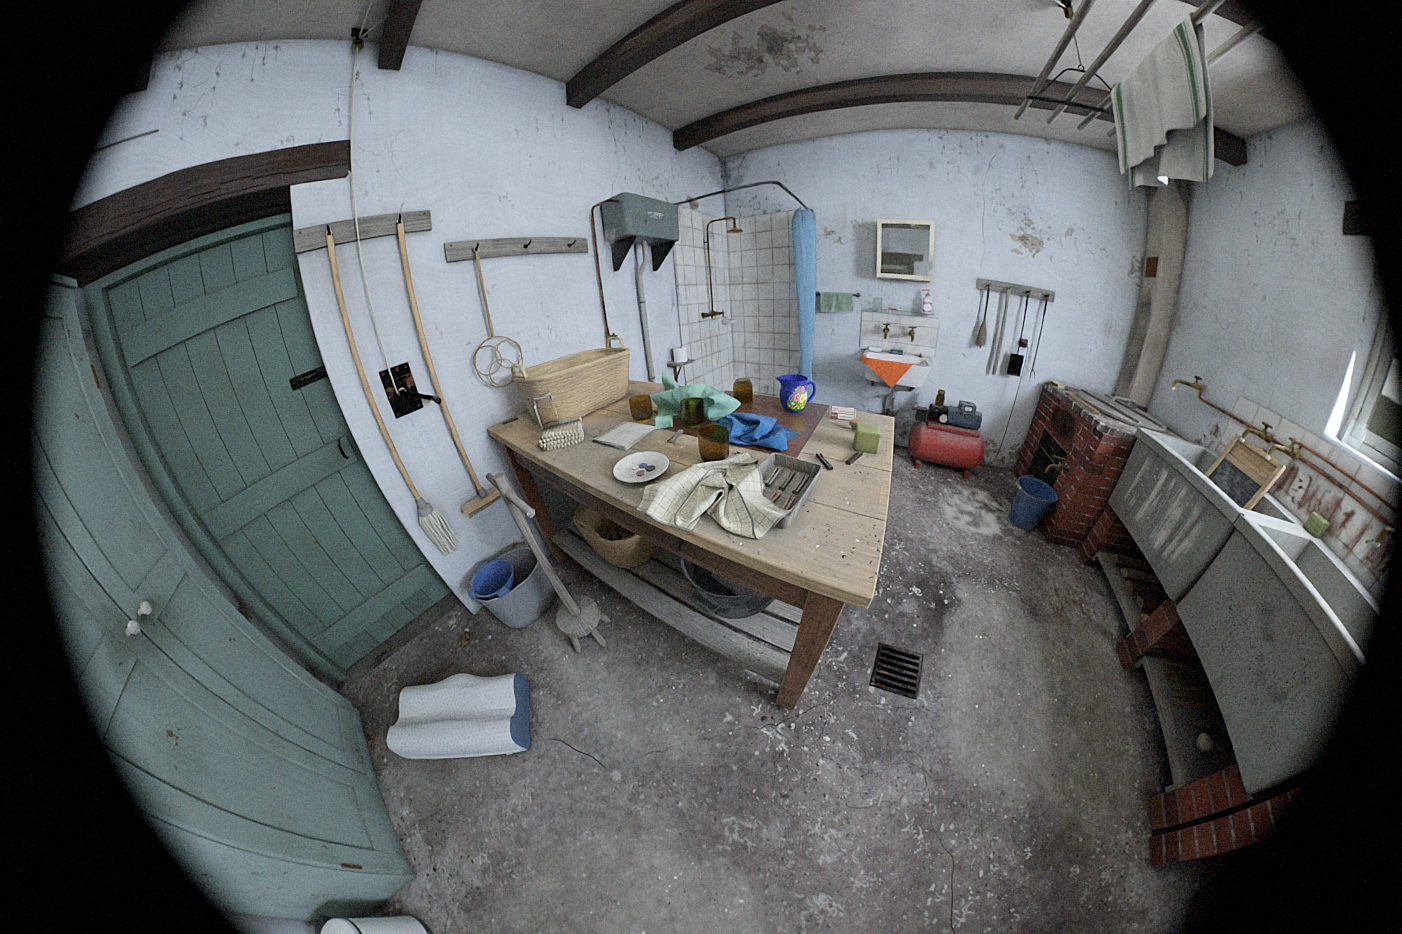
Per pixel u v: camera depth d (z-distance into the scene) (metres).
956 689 0.714
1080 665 0.557
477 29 0.354
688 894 0.289
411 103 0.414
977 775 0.428
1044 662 0.650
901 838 0.348
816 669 0.923
